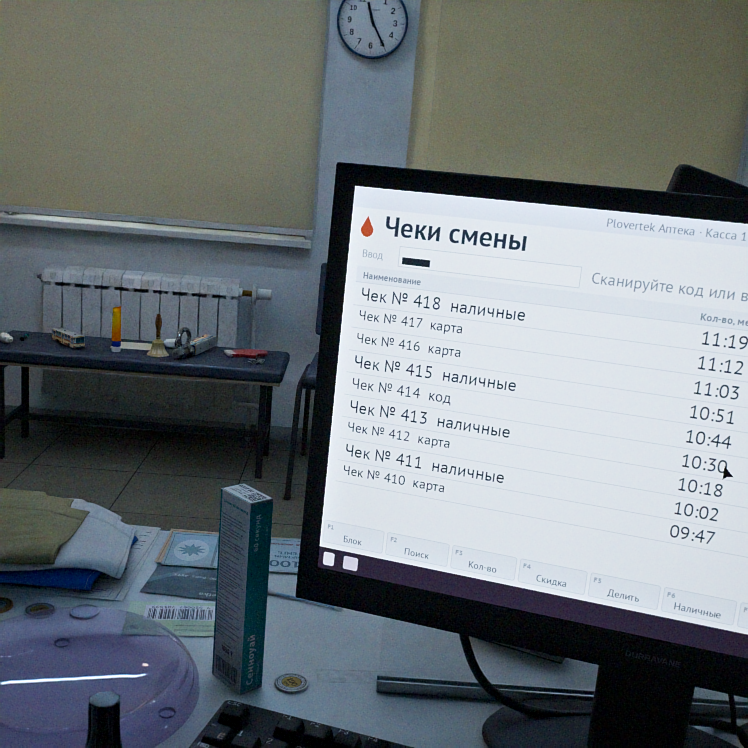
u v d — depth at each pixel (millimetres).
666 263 537
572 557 574
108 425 3789
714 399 539
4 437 3676
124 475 3612
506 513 583
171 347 3790
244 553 654
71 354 3563
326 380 604
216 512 3334
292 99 3838
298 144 3878
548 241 554
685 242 533
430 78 3822
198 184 3911
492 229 563
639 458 555
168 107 3842
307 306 4049
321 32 3781
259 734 604
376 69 3828
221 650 688
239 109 3845
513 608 589
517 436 574
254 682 684
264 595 671
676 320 539
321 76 3818
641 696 611
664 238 536
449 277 574
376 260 586
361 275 590
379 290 587
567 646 581
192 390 4013
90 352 3613
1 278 4015
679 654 562
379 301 588
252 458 3923
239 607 665
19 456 3719
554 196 549
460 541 593
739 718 699
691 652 560
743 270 526
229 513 663
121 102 3836
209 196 3923
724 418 539
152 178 3905
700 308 535
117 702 429
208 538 927
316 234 3979
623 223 541
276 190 3919
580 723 654
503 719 656
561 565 577
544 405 567
